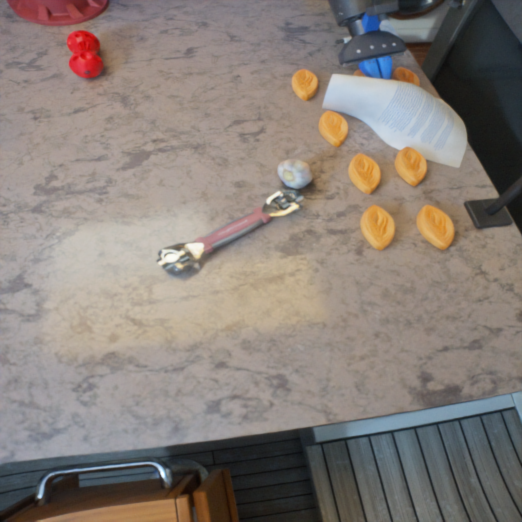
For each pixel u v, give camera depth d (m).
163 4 0.925
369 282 0.598
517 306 0.585
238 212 0.651
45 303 0.574
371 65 0.681
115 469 0.659
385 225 0.622
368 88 0.658
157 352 0.545
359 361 0.544
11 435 0.491
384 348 0.553
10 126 0.732
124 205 0.653
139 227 0.635
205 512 0.575
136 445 0.491
